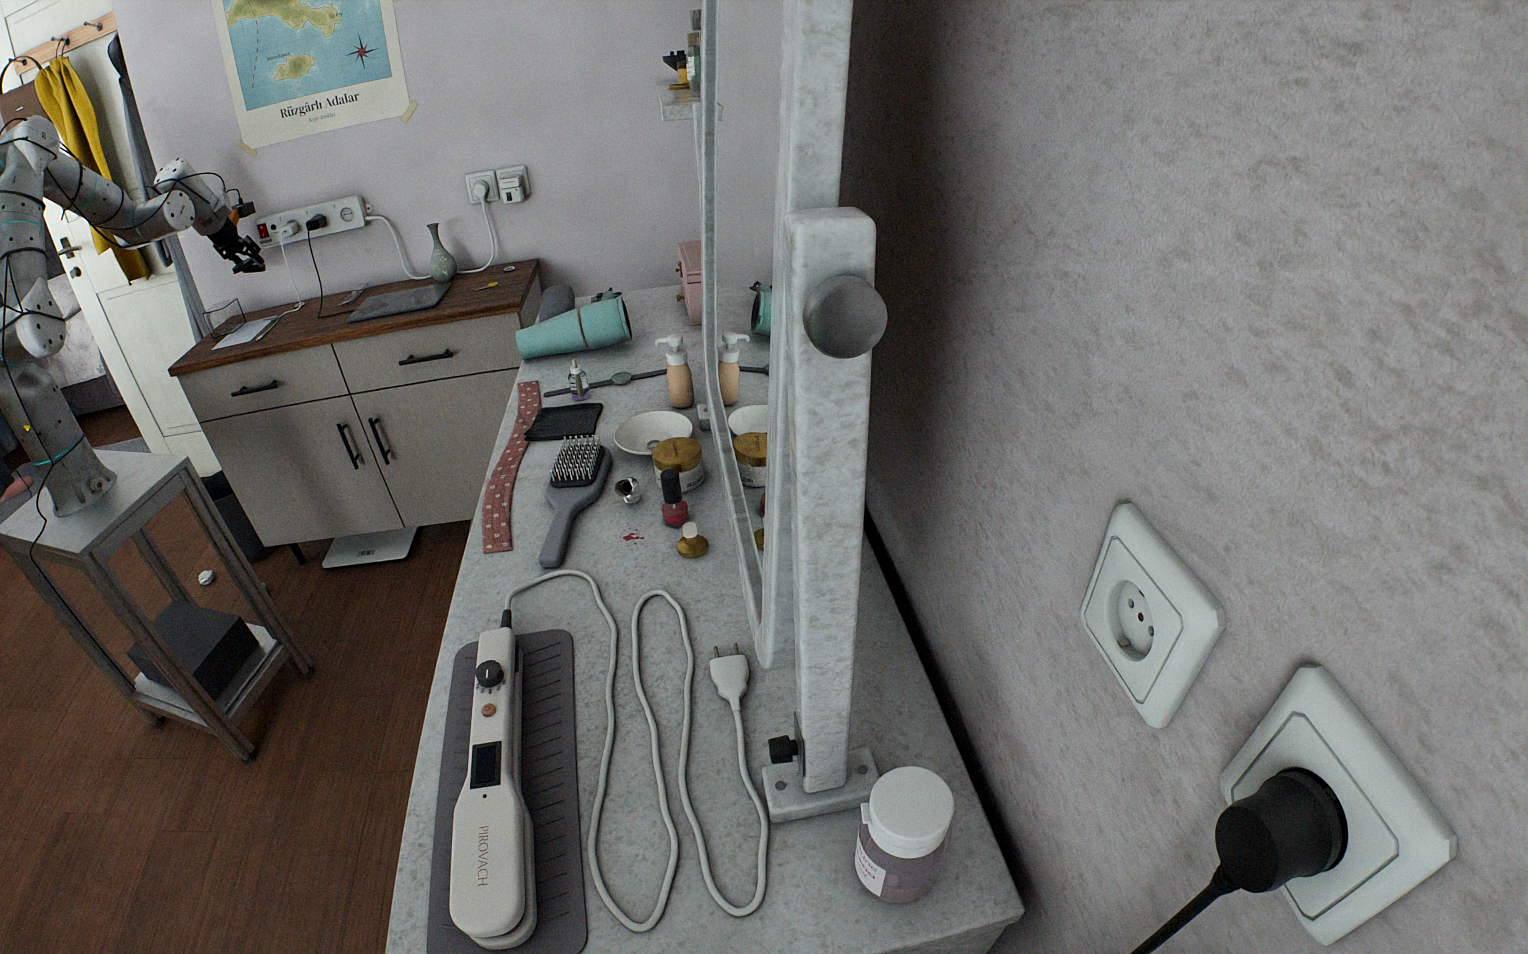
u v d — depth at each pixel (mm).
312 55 1329
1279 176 188
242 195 1473
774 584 416
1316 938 182
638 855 470
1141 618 302
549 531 763
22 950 798
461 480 1747
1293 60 168
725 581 715
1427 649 154
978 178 411
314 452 1600
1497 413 128
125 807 1134
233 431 1508
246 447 1542
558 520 778
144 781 1200
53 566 1821
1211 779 258
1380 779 162
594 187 1708
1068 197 318
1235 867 190
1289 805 182
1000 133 372
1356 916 166
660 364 1141
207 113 1324
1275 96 180
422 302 1517
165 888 1002
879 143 585
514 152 1607
